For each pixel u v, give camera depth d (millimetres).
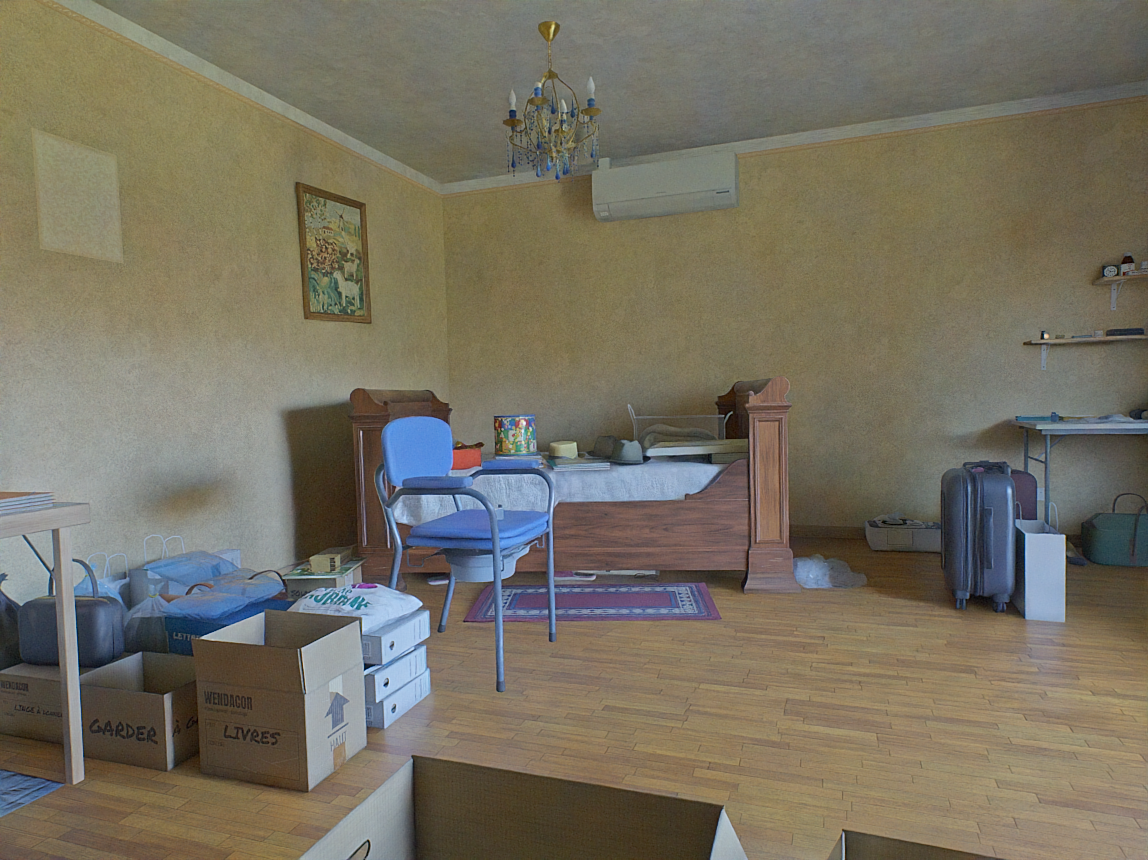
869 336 4355
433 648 2676
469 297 5254
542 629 2859
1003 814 1560
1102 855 1422
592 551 3378
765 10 3001
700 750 1863
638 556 3363
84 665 2069
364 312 4389
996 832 1499
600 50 3303
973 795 1634
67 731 1784
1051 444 4068
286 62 3348
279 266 3736
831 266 4406
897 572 3601
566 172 3085
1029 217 4044
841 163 4355
